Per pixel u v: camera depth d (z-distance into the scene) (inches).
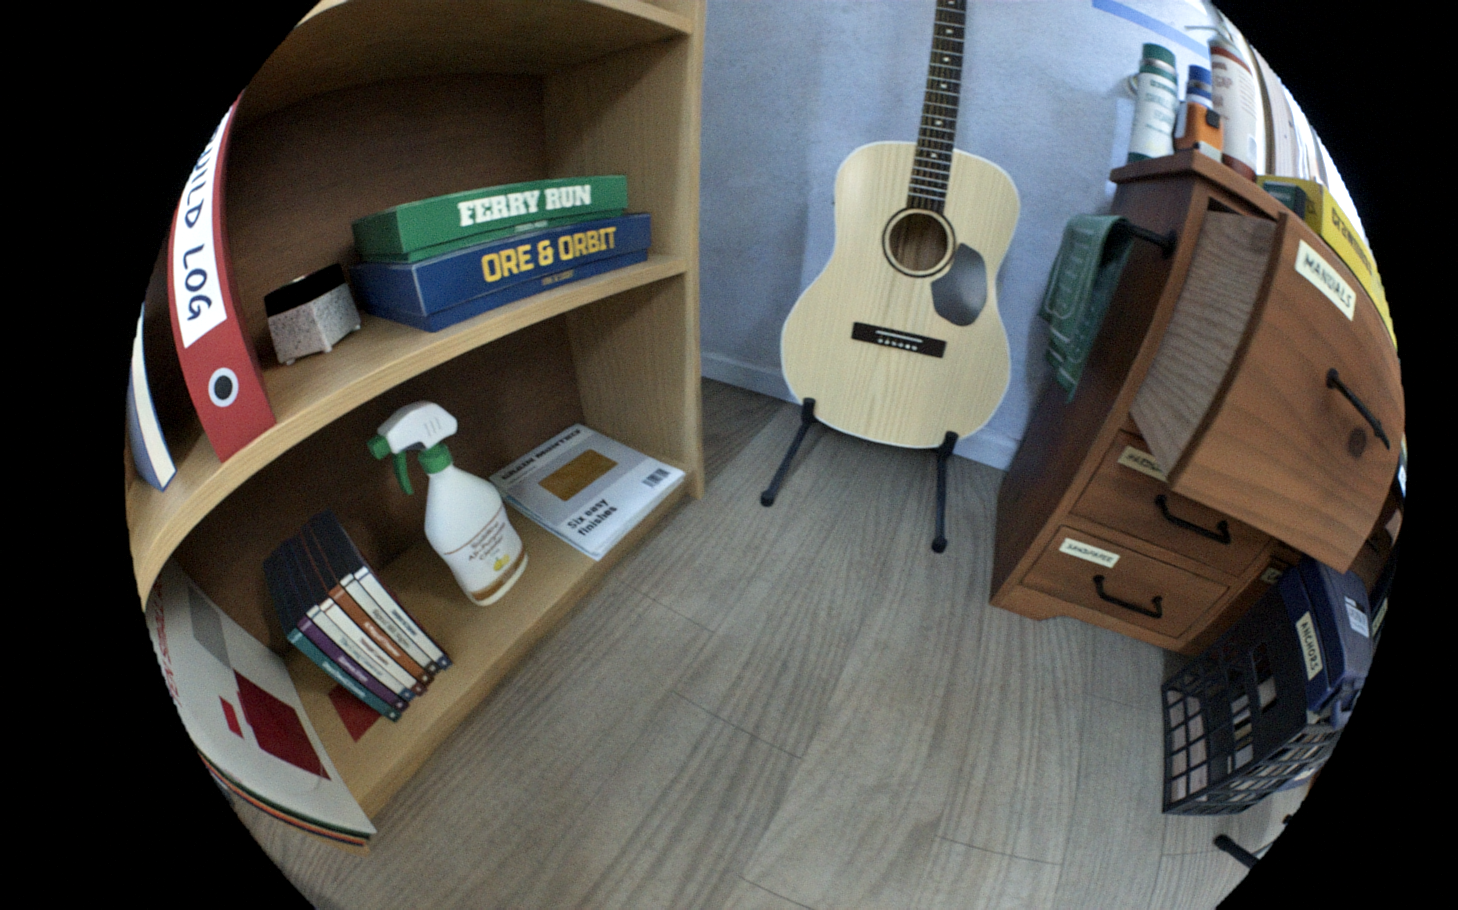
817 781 15.51
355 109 9.12
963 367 23.90
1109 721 16.56
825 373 26.81
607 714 17.29
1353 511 5.30
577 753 15.54
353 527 16.49
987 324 22.49
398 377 9.46
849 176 21.64
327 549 10.85
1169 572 16.33
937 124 18.69
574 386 29.34
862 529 28.50
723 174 32.68
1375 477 4.06
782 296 36.96
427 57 9.20
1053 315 18.08
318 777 7.76
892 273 23.16
